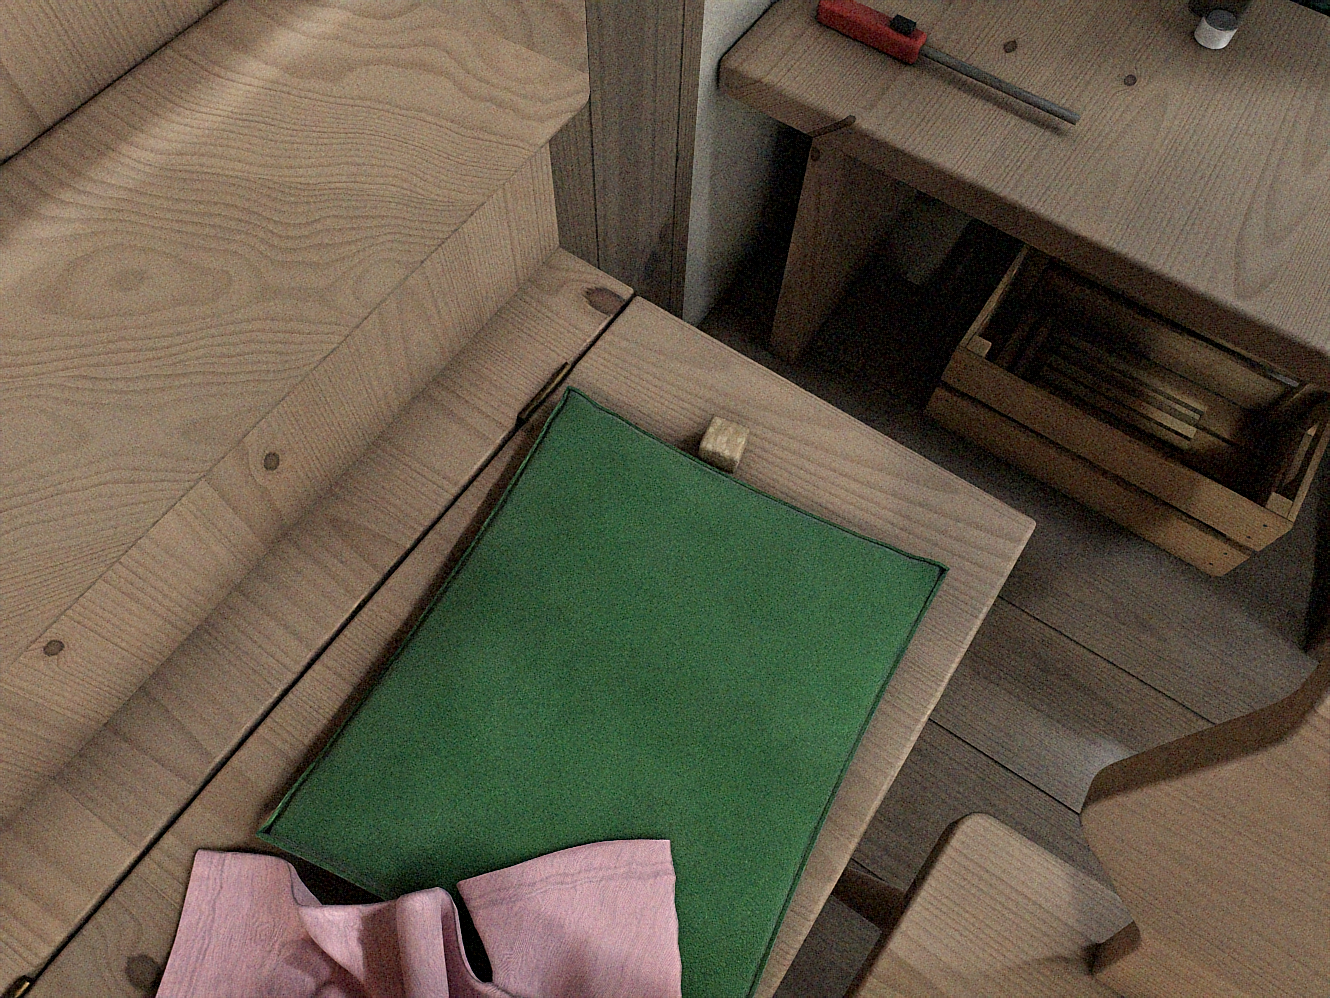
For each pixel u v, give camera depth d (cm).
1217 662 111.9
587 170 82.0
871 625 62.0
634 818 56.2
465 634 60.5
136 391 42.8
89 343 39.3
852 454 71.6
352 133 45.7
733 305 133.5
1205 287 80.6
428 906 51.7
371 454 70.8
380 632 64.7
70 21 36.4
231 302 44.8
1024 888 58.0
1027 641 112.6
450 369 74.2
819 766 58.4
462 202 56.4
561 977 52.6
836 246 113.8
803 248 109.8
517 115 56.4
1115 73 92.0
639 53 79.0
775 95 91.1
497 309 76.5
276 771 60.6
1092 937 56.8
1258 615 114.5
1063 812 104.0
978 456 123.4
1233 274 81.3
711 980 53.0
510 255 73.7
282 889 56.6
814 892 58.1
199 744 61.2
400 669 60.4
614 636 60.7
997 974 55.9
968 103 89.8
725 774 57.6
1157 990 52.0
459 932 53.0
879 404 126.6
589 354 75.1
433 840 55.3
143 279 39.9
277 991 53.9
